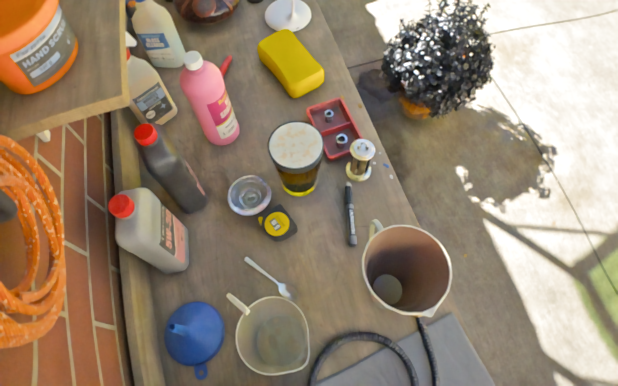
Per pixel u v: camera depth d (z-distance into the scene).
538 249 1.630
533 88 2.045
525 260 1.611
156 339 0.704
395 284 0.739
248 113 0.956
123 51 0.416
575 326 1.464
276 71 0.966
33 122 0.366
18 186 0.341
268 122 0.941
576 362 1.398
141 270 0.732
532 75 2.089
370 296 0.676
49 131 0.572
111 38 0.416
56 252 0.378
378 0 2.403
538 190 1.761
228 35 1.085
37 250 0.364
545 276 1.573
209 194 0.853
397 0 2.399
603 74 2.097
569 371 1.384
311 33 1.079
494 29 2.263
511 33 2.247
